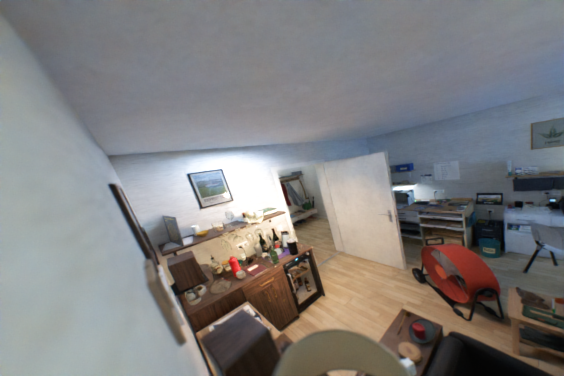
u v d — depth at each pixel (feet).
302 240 13.432
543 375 2.606
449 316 5.711
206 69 1.822
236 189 6.816
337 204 9.718
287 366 1.505
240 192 6.910
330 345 1.702
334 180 9.312
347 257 10.098
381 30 1.686
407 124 8.824
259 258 6.734
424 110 5.974
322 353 1.728
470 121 8.545
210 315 4.801
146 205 5.210
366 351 1.601
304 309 6.903
